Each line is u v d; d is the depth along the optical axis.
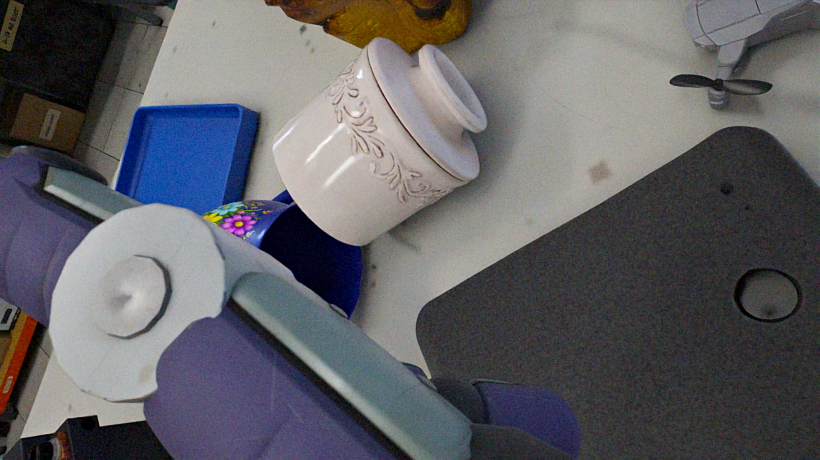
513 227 0.318
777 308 0.239
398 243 0.362
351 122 0.275
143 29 2.266
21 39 2.154
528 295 0.273
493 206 0.327
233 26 0.518
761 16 0.241
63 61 2.292
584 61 0.313
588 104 0.306
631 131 0.290
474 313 0.287
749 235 0.224
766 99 0.257
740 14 0.246
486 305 0.284
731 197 0.231
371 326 0.361
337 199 0.292
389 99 0.262
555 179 0.309
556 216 0.304
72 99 2.366
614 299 0.250
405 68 0.293
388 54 0.288
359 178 0.283
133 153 0.554
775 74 0.257
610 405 0.242
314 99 0.306
